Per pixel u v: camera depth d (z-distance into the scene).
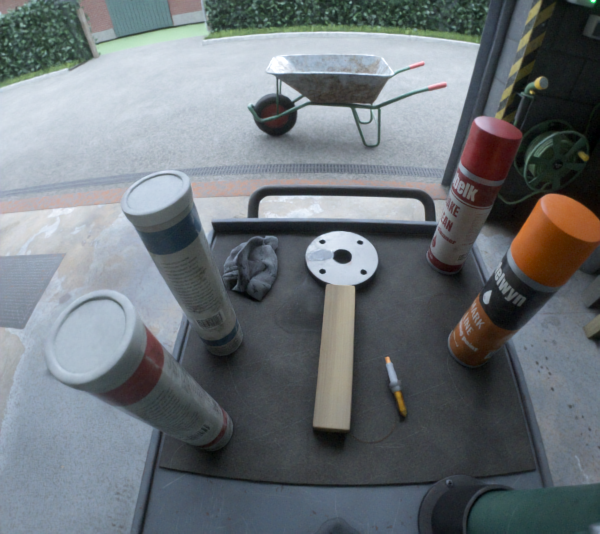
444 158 2.180
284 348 0.404
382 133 2.439
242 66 4.096
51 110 3.866
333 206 1.821
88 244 1.729
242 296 0.460
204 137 2.527
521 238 0.237
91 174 2.306
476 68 1.329
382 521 0.269
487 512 0.183
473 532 0.189
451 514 0.224
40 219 1.954
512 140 0.284
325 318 0.406
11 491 0.858
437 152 2.238
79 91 4.376
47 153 2.748
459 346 0.362
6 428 1.013
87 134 2.928
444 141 2.363
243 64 4.178
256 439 0.330
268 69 1.902
